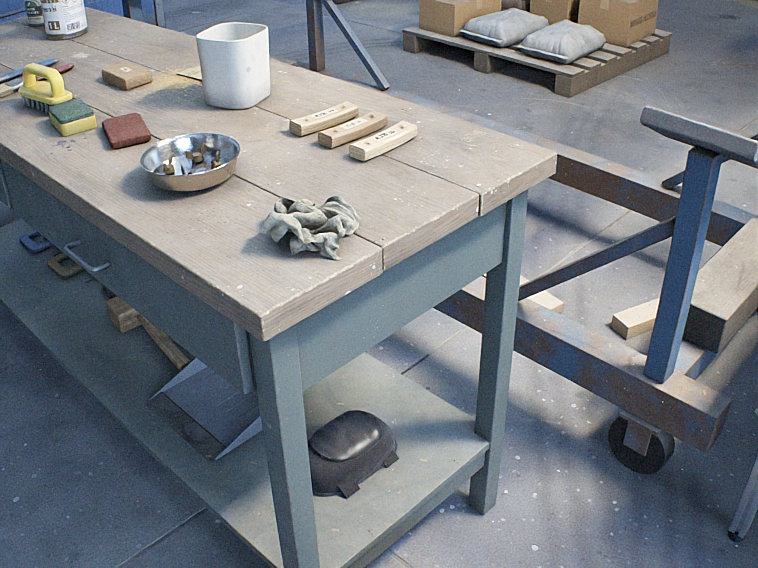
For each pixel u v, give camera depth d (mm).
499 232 1273
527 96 3710
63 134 1335
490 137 1280
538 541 1605
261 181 1162
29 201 1379
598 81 3834
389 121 1343
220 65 1360
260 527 1381
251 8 5235
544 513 1667
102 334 1859
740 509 1528
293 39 4565
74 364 1766
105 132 1316
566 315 2256
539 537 1614
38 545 1604
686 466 1759
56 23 1852
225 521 1397
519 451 1822
